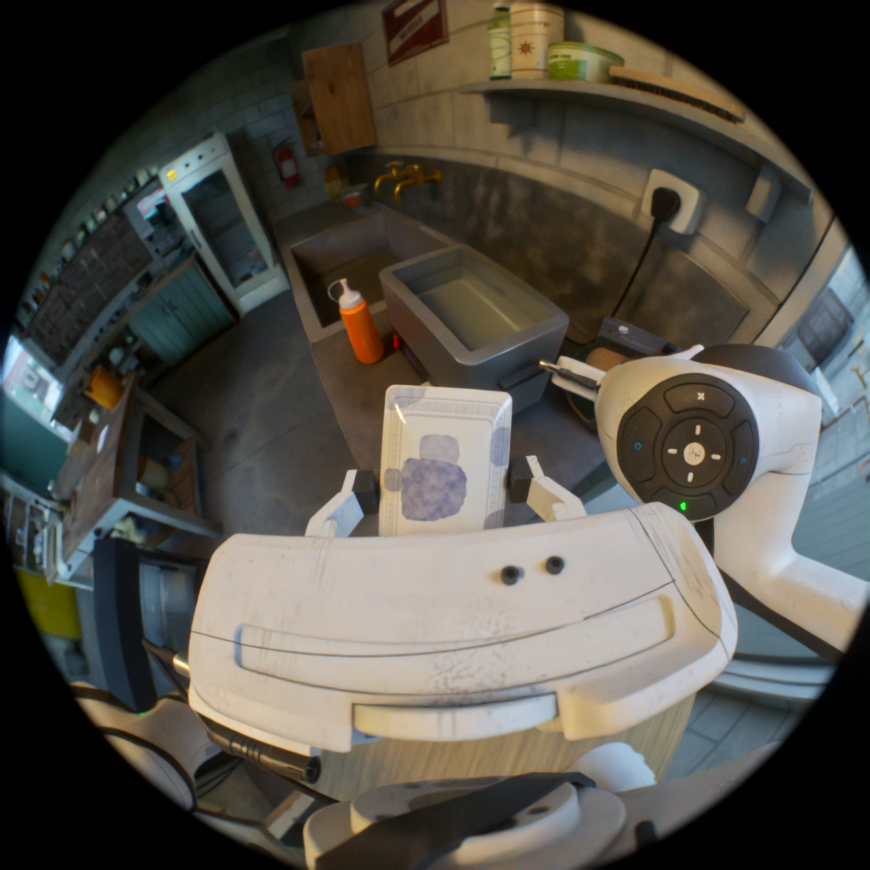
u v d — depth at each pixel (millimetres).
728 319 261
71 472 628
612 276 429
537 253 566
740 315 238
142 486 1183
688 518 97
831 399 787
